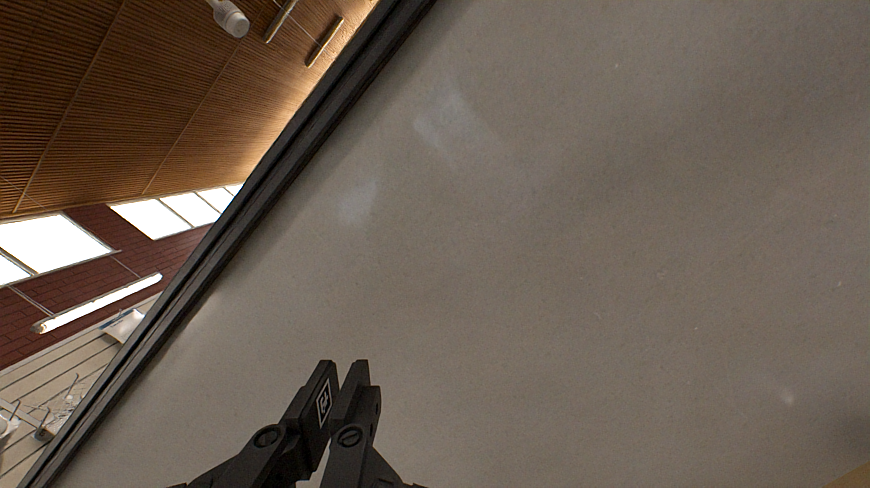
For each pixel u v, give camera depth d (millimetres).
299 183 247
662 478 322
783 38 212
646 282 263
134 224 5586
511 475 326
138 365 275
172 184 6588
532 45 217
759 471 317
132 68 4140
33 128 3716
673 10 209
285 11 5430
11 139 3613
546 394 297
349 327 281
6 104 3329
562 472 323
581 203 246
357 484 102
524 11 211
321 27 6750
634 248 255
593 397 297
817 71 217
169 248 5660
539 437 311
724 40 213
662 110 226
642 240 253
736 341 277
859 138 229
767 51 215
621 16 211
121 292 3538
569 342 281
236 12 2250
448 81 224
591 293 267
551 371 290
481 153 237
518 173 241
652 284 264
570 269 262
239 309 279
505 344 283
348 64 206
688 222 248
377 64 208
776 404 294
